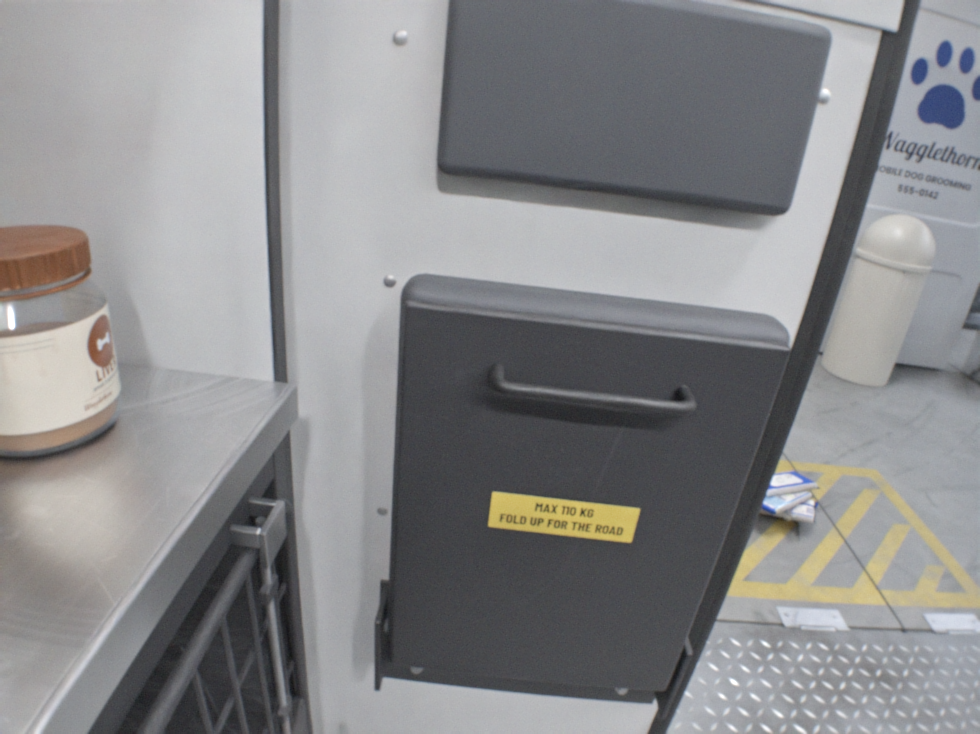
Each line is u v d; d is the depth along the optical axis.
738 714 0.959
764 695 0.997
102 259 0.359
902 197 2.420
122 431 0.315
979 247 2.467
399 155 0.384
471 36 0.333
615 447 0.406
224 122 0.322
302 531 0.523
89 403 0.293
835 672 1.050
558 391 0.357
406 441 0.411
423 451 0.414
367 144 0.382
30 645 0.186
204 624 0.289
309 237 0.410
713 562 0.445
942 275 2.540
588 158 0.359
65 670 0.181
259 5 0.295
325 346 0.445
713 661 1.062
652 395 0.387
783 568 1.330
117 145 0.328
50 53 0.306
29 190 0.341
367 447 0.481
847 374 2.458
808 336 0.421
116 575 0.223
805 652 1.094
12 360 0.256
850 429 2.038
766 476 0.493
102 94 0.316
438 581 0.466
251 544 0.333
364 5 0.346
